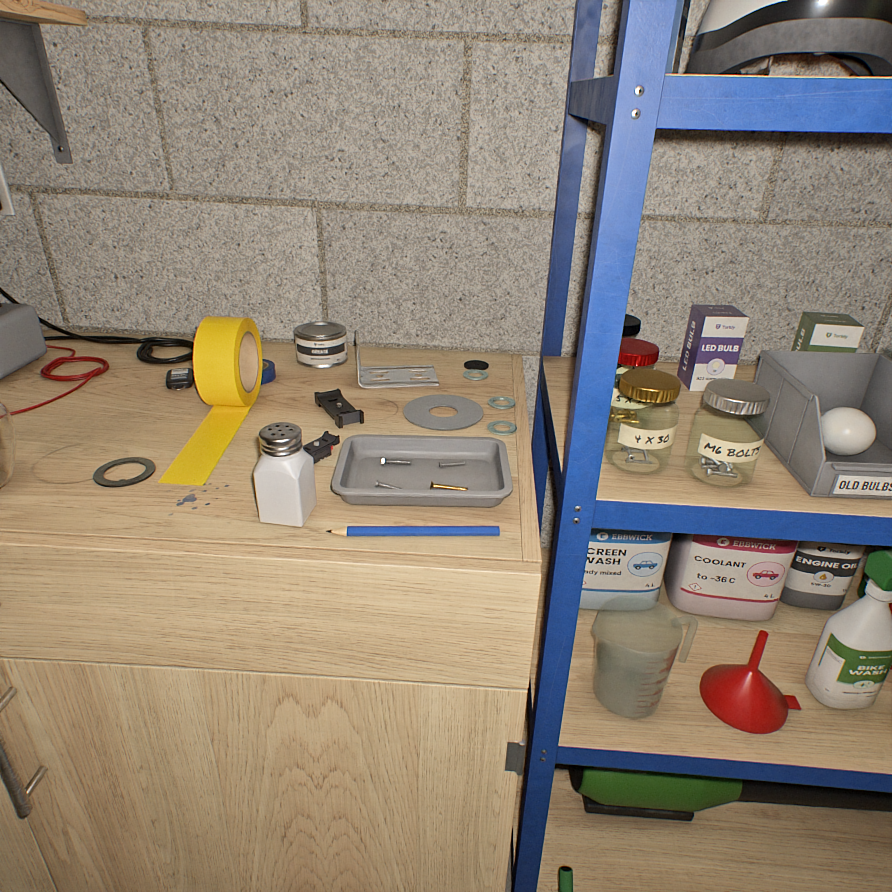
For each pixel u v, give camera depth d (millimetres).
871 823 1225
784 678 1022
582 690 987
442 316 1089
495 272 1050
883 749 918
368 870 836
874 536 714
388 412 891
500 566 609
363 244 1041
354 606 632
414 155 976
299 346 1020
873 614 909
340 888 858
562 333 1087
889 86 521
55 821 823
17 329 953
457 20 896
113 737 743
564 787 1261
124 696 710
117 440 799
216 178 1008
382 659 663
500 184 989
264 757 745
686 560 1099
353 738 721
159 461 757
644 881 1118
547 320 1078
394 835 799
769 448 826
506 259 1039
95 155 1004
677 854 1159
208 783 772
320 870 842
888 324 1055
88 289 1106
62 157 1004
